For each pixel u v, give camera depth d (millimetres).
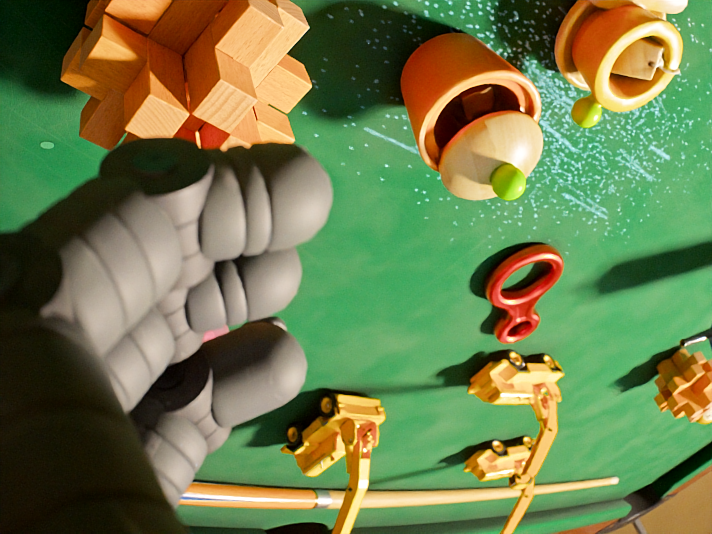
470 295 464
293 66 233
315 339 432
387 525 820
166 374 115
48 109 244
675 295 614
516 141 281
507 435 711
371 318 438
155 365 99
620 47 292
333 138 318
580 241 470
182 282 94
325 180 103
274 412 483
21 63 225
